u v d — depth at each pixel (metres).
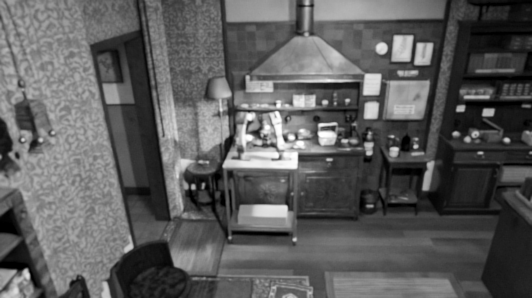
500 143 3.900
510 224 2.882
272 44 3.944
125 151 4.581
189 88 4.198
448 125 4.013
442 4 3.693
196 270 3.521
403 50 3.888
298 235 3.991
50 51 2.045
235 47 3.977
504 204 2.964
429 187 4.551
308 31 3.658
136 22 3.360
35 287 1.585
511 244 2.868
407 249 3.726
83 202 2.437
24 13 1.850
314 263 3.579
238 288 3.297
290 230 3.755
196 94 4.222
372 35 3.850
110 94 4.282
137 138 4.498
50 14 2.072
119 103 4.322
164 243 2.920
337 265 3.544
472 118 4.144
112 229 2.845
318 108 4.045
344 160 3.875
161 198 4.169
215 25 3.898
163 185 4.109
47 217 2.065
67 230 2.218
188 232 4.076
